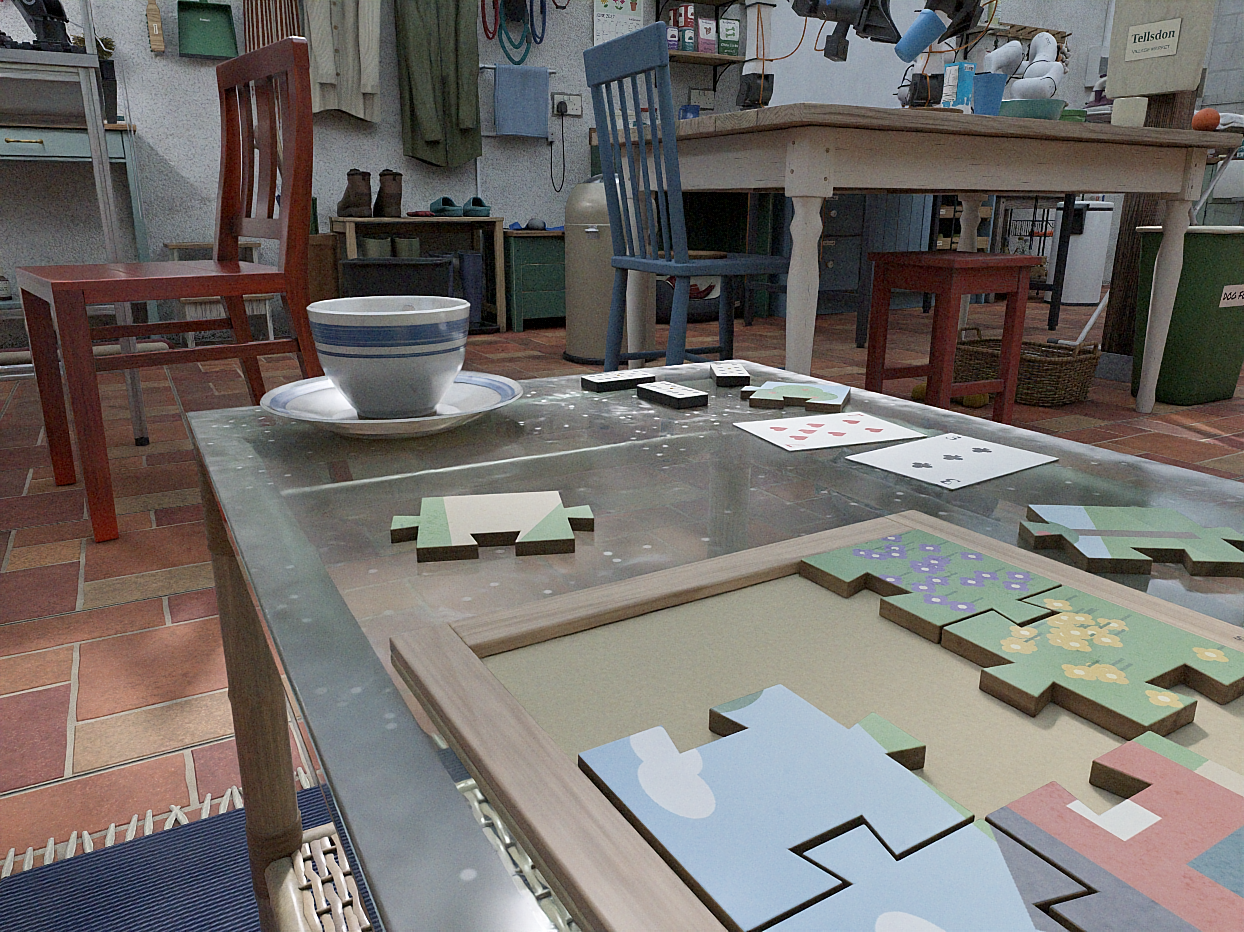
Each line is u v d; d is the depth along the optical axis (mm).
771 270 2029
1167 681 226
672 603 273
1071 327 4377
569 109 4394
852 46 4332
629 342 2485
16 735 994
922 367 2388
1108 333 3044
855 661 241
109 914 736
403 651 236
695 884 155
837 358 3467
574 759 198
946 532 323
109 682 1105
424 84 3860
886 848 164
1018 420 2471
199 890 761
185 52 3534
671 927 146
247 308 3606
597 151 4446
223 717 1030
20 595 1349
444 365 483
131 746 974
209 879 774
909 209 4930
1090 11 6016
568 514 349
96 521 1548
